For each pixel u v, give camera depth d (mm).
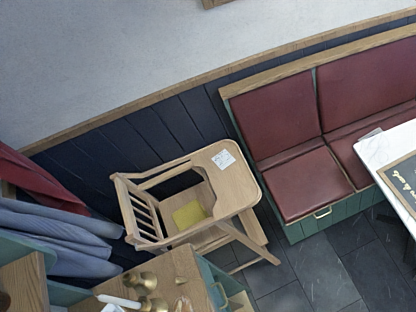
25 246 659
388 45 1513
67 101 1003
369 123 1884
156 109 1216
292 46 1283
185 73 1164
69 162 1191
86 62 936
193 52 1109
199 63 1160
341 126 1834
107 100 1082
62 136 1072
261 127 1541
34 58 844
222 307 1101
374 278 1955
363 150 1453
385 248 2040
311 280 1942
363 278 1954
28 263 674
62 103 999
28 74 869
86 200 1405
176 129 1355
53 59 875
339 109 1711
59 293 885
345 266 1984
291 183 1693
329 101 1628
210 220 1280
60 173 1208
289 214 1617
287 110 1538
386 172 1395
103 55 947
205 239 1436
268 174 1715
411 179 1383
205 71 1203
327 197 1662
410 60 1667
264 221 2101
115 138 1221
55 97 969
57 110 1008
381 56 1549
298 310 1862
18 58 820
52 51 856
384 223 2113
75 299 961
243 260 1984
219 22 1063
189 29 1029
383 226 2103
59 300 916
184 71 1155
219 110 1395
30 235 828
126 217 1128
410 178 1385
